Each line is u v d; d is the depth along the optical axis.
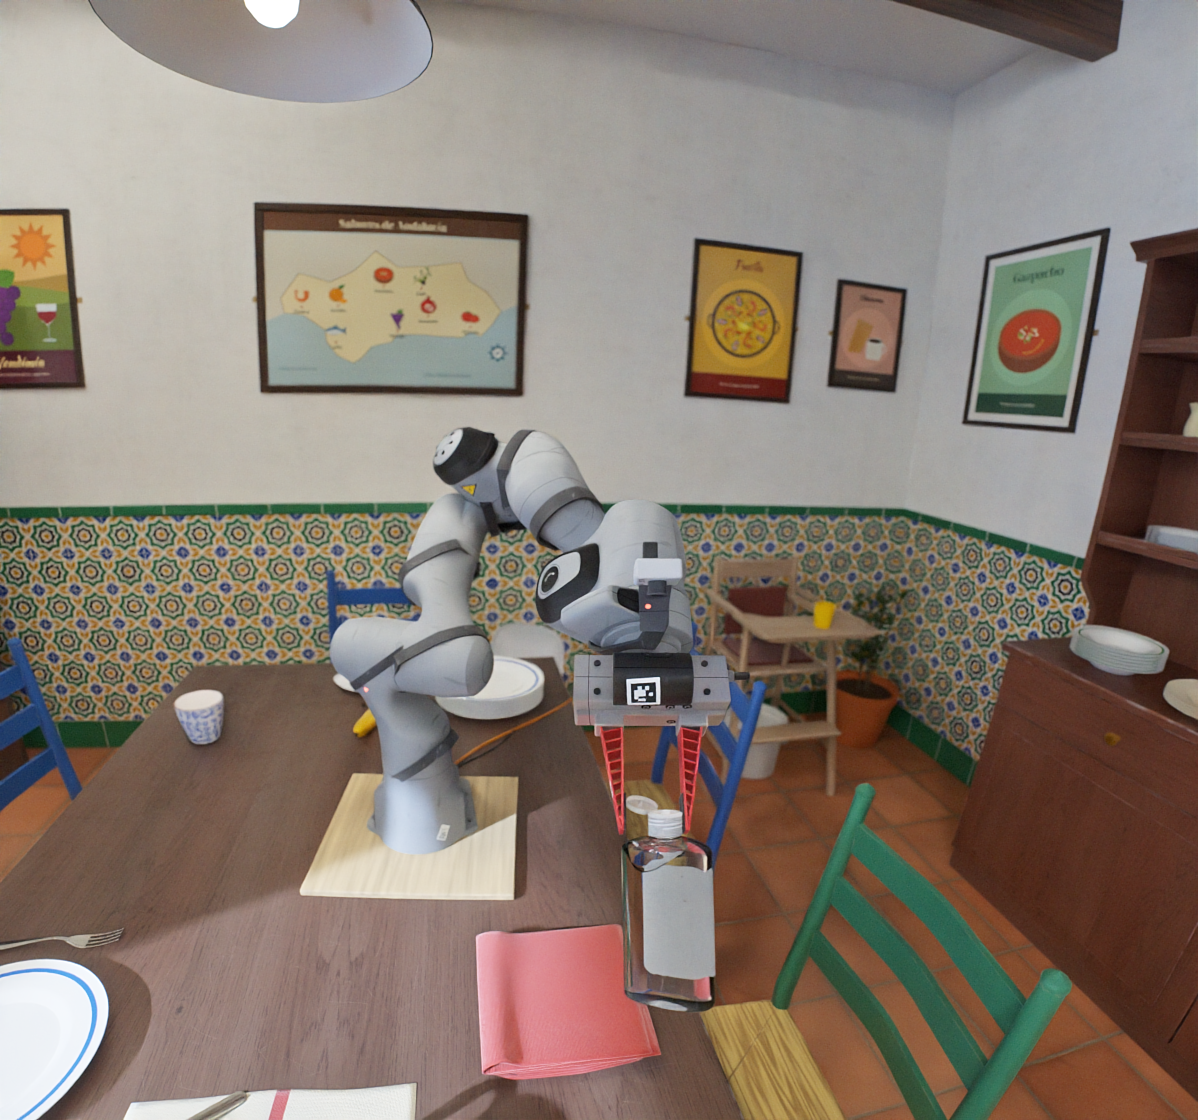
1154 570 1.657
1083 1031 1.337
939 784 2.425
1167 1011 1.216
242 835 0.982
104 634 2.282
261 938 0.782
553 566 0.689
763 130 2.217
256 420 2.189
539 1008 0.689
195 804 1.048
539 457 0.860
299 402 2.202
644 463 2.518
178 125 1.855
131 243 1.933
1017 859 1.660
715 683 0.546
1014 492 2.197
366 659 0.891
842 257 2.420
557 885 0.925
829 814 2.241
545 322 2.288
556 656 2.307
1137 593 1.709
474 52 1.963
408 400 2.277
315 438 2.250
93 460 2.108
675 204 2.245
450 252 2.145
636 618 0.563
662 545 0.627
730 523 2.655
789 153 2.260
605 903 0.892
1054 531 2.031
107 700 2.357
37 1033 0.605
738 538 2.682
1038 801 1.602
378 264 2.110
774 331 2.451
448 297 2.190
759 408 2.542
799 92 2.196
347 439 2.274
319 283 2.090
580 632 0.586
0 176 1.784
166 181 1.899
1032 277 2.042
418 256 2.128
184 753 1.202
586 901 0.895
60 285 1.915
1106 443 1.825
